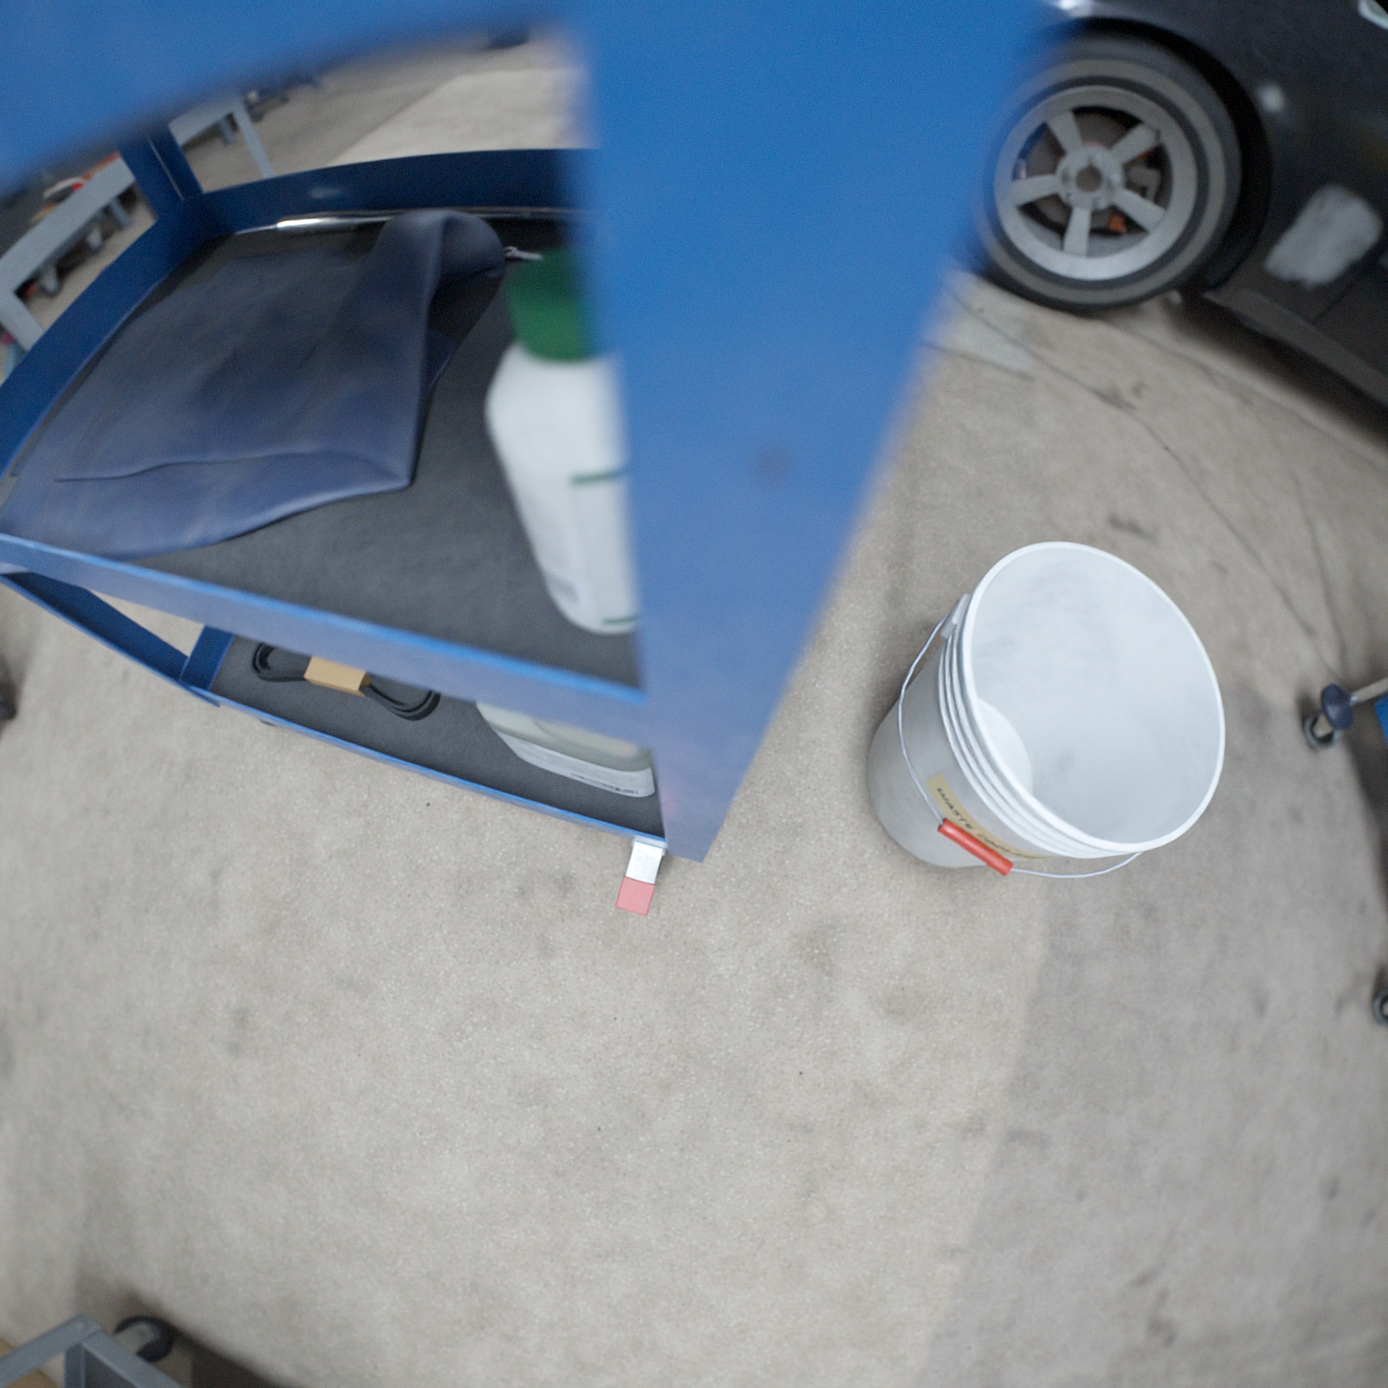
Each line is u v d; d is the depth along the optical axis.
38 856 0.773
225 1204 0.598
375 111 1.894
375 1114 0.665
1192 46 0.673
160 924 0.744
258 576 0.304
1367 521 1.021
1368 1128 0.551
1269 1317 0.456
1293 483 1.047
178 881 0.769
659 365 0.071
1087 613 0.593
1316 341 0.894
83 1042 0.667
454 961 0.741
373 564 0.303
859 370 0.063
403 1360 0.528
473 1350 0.542
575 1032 0.710
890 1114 0.663
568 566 0.232
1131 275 1.025
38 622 0.948
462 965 0.739
